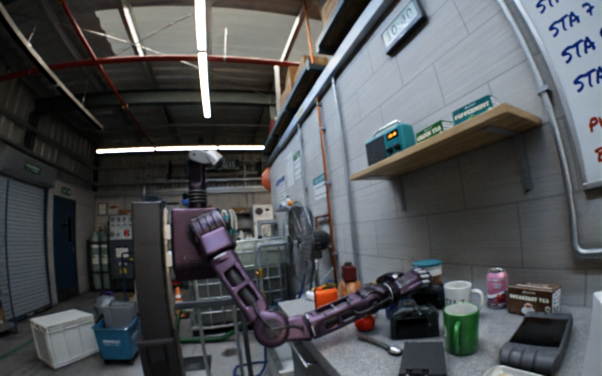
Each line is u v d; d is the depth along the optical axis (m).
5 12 0.953
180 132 6.065
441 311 0.673
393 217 1.224
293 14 2.838
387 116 1.230
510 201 0.645
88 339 1.825
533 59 0.500
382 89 1.250
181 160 6.390
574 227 0.432
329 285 1.791
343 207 1.748
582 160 0.414
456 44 0.776
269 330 0.519
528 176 0.579
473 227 0.782
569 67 0.409
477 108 0.611
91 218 5.120
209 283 2.712
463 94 0.786
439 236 0.937
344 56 1.534
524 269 0.588
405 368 0.363
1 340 1.366
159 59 2.558
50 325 1.461
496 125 0.538
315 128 2.198
